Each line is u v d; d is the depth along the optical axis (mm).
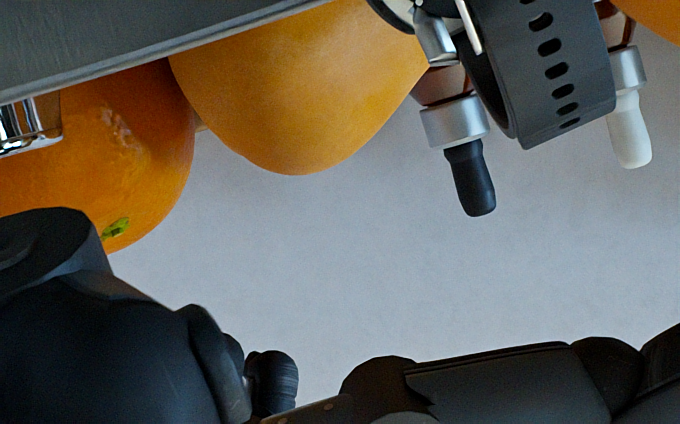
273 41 317
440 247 494
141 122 344
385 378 270
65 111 334
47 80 118
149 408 86
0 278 98
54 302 93
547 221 500
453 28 275
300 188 485
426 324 494
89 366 86
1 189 339
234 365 90
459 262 495
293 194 485
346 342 489
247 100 322
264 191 483
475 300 497
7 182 337
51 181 337
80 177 338
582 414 261
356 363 490
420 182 492
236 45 319
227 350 90
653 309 508
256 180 482
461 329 496
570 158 501
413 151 491
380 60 329
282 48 318
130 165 344
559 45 224
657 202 507
